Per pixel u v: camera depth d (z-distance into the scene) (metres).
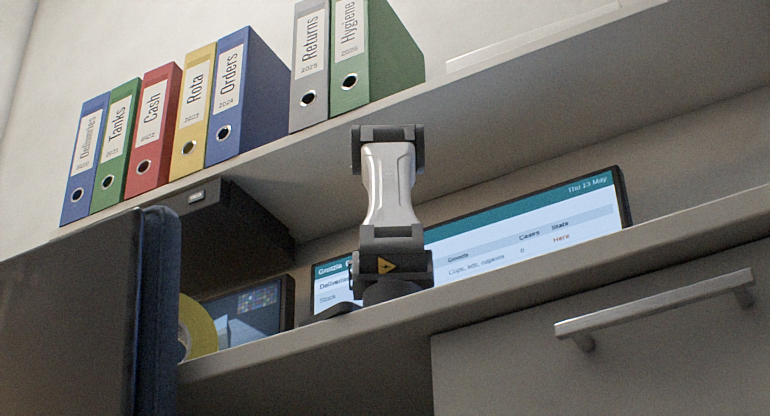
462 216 1.651
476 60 1.652
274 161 1.774
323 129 1.714
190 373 0.977
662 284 0.808
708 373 0.752
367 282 1.022
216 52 1.988
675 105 1.677
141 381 0.933
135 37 2.699
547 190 1.592
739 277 0.733
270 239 1.872
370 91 1.702
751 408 0.721
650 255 0.805
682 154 1.665
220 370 0.960
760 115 1.625
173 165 1.866
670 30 1.530
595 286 0.842
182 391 0.989
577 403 0.794
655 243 0.796
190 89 1.959
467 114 1.685
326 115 1.725
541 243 1.547
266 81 1.966
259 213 1.866
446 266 1.615
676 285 0.802
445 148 1.758
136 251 0.979
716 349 0.758
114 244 0.994
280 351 0.934
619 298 0.822
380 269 1.043
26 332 1.007
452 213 1.849
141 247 0.986
